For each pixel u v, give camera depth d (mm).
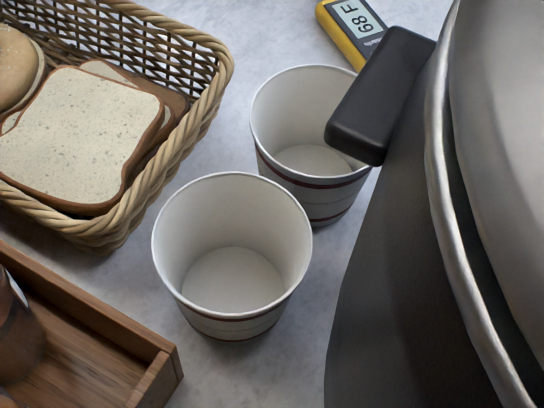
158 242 391
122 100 486
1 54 511
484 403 166
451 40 183
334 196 441
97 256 472
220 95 498
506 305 156
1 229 481
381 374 231
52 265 468
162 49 519
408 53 278
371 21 566
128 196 420
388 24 600
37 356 416
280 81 456
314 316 454
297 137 513
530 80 150
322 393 427
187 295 453
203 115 461
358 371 267
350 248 482
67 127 472
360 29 560
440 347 182
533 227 139
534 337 136
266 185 410
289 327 450
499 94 156
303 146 519
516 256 140
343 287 329
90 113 479
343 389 302
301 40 586
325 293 463
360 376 264
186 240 439
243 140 528
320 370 435
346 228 490
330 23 571
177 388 426
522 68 153
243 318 376
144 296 458
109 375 422
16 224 483
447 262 169
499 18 167
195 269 463
